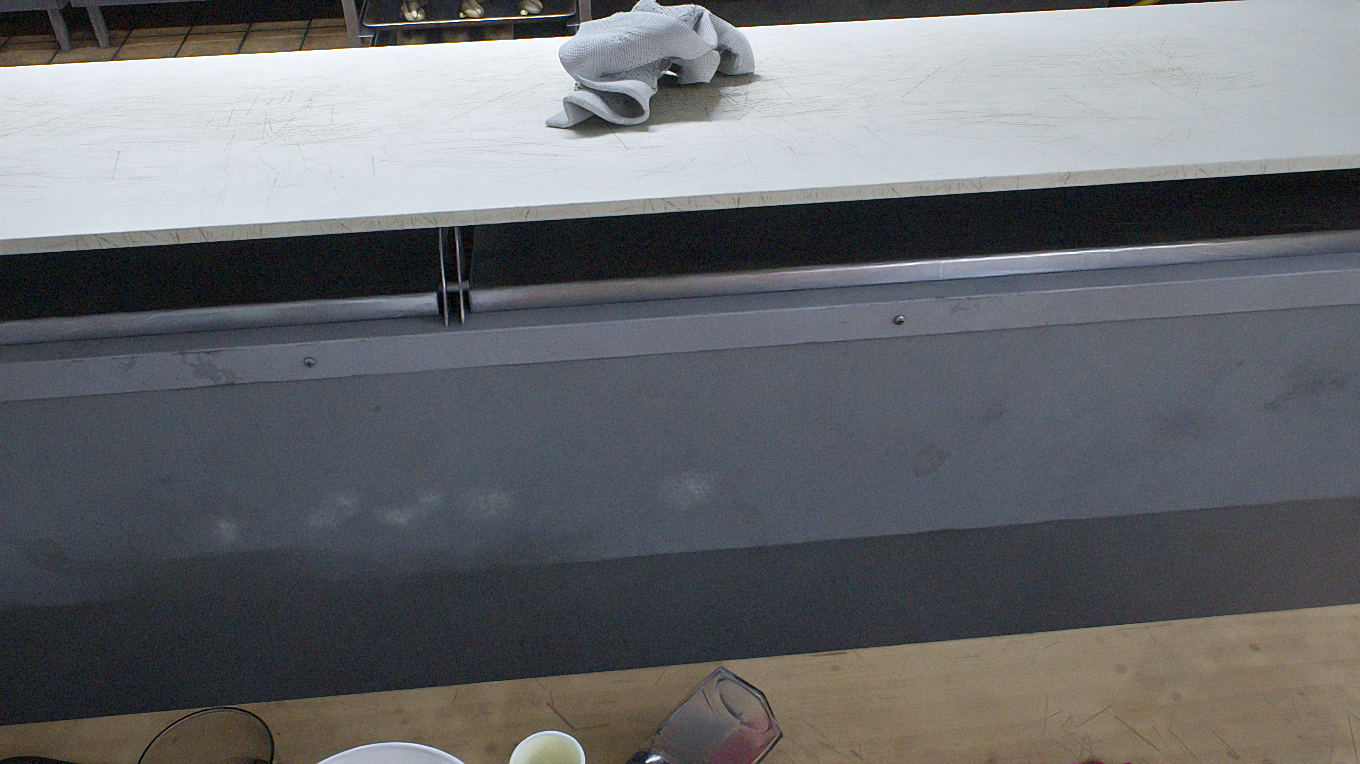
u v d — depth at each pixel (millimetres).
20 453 907
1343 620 901
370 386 901
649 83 1049
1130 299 919
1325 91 1032
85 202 892
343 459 942
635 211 872
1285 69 1088
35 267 936
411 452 945
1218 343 959
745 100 1055
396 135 1001
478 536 1009
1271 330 956
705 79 1076
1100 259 922
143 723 845
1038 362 952
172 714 851
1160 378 976
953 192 889
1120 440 1015
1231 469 1050
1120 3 4144
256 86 1131
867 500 1029
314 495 963
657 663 1135
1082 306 919
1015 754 815
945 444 997
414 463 952
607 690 861
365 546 1003
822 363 931
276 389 894
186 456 925
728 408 950
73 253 956
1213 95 1031
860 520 1043
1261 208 970
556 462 967
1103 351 952
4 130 1041
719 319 892
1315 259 935
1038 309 916
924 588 1107
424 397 913
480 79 1131
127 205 884
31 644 1035
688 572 1062
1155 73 1088
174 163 958
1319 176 1021
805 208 993
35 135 1027
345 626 1061
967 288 911
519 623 1081
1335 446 1045
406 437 935
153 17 4177
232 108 1076
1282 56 1122
